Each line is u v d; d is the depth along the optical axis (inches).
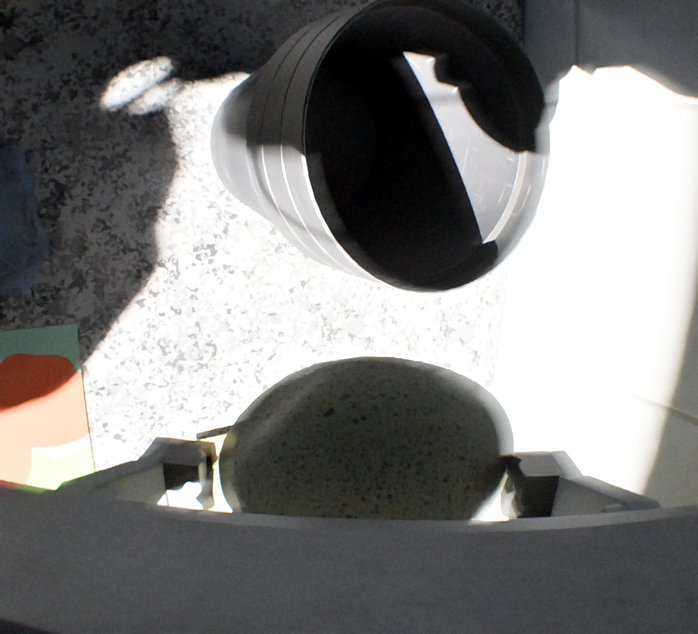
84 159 12.70
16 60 10.98
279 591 2.74
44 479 14.06
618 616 2.41
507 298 17.63
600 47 13.27
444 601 2.67
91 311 13.83
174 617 2.45
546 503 4.85
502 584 2.79
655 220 12.94
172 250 14.58
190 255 14.89
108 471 4.52
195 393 16.00
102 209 13.30
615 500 4.19
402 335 19.44
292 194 9.43
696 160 11.63
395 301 18.89
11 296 12.58
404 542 3.22
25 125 11.64
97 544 2.98
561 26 14.18
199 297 15.34
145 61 12.74
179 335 15.31
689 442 12.55
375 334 18.82
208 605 2.58
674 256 12.61
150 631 2.33
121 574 2.74
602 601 2.55
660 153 12.47
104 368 14.39
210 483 5.35
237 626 2.44
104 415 14.69
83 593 2.52
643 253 13.39
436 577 2.88
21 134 11.65
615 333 14.39
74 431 14.27
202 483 4.97
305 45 9.03
